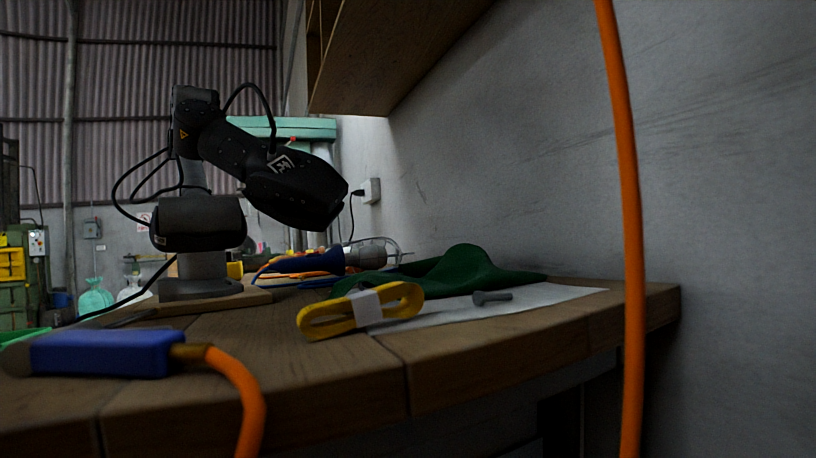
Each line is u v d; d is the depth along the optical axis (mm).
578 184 400
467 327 230
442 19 546
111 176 4523
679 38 267
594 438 315
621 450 157
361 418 164
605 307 241
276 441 147
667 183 297
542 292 328
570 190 413
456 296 354
